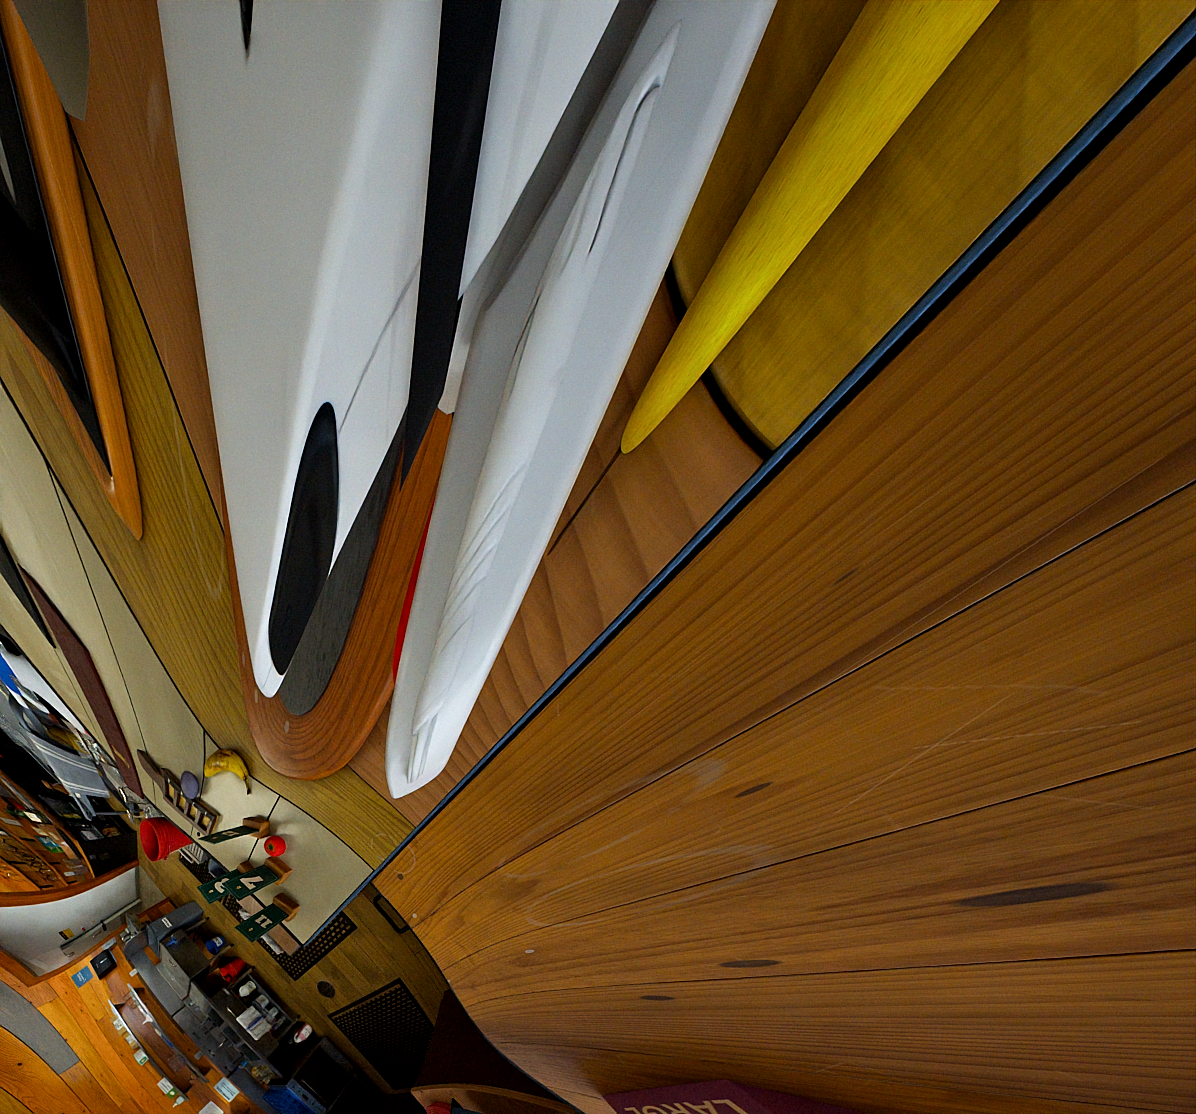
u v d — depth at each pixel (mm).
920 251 215
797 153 204
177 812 728
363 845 443
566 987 352
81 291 375
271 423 93
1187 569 222
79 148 370
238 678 399
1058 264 211
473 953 399
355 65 78
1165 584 223
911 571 227
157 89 327
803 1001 307
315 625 298
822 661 236
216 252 97
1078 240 210
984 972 282
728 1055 346
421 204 82
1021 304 213
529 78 82
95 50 345
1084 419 216
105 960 2609
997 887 263
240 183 91
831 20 218
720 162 226
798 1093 351
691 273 229
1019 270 212
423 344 86
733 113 224
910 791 249
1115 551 222
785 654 237
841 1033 315
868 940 282
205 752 513
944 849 258
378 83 77
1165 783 242
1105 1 206
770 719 244
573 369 99
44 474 505
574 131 102
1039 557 223
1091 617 227
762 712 243
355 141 79
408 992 1755
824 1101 349
